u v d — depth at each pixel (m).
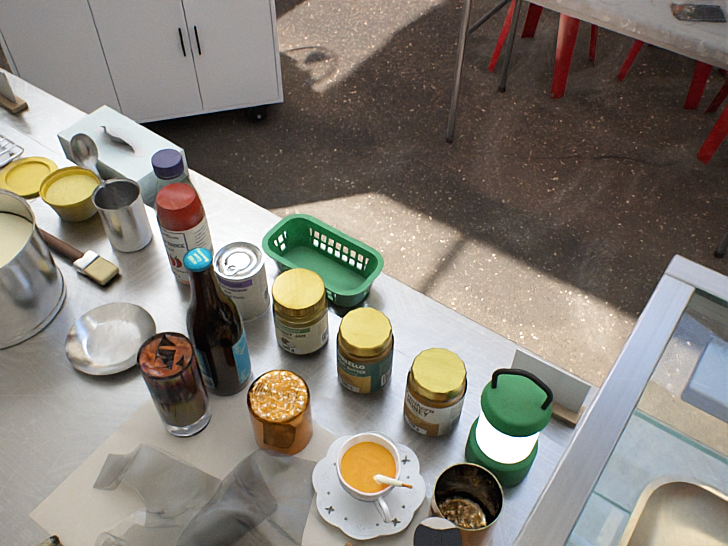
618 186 2.531
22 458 0.923
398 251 2.315
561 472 0.345
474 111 2.807
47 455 0.926
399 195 2.488
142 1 2.240
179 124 2.732
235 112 2.785
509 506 0.889
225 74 2.512
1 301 0.973
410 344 1.089
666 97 2.883
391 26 3.211
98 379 1.002
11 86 1.511
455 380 0.877
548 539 0.324
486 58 3.052
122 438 0.942
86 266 1.116
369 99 2.851
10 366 1.014
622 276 2.256
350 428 0.956
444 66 3.008
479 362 1.069
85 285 1.113
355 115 2.782
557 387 0.986
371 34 3.165
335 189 2.504
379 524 0.864
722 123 2.516
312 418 0.966
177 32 2.348
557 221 2.413
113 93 2.452
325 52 3.067
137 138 1.306
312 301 0.953
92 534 0.859
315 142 2.671
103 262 1.121
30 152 1.319
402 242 2.341
